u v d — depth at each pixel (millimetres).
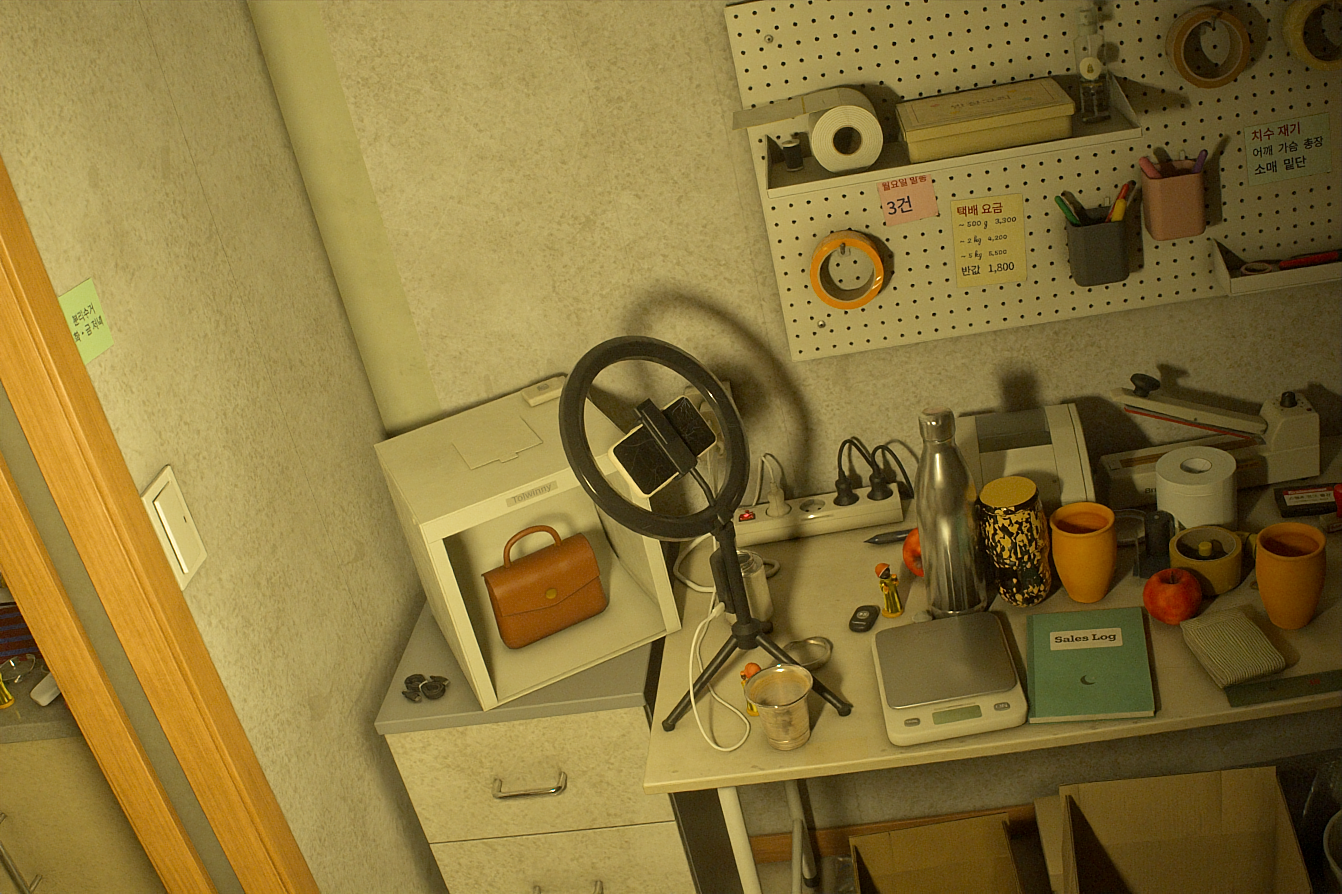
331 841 1747
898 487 2138
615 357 1657
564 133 1915
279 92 1915
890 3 1777
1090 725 1574
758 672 1672
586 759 1889
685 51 1848
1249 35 1704
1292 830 1881
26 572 1405
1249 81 1782
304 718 1731
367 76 1896
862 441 2105
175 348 1549
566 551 1946
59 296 1331
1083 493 1792
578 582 1955
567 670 1894
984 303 1963
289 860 1604
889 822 2455
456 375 2106
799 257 1953
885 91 1832
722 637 1897
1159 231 1820
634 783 1903
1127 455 1982
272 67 1898
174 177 1597
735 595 1700
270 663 1665
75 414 1315
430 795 1945
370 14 1854
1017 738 1583
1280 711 1533
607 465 1799
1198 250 1899
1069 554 1740
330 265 2033
